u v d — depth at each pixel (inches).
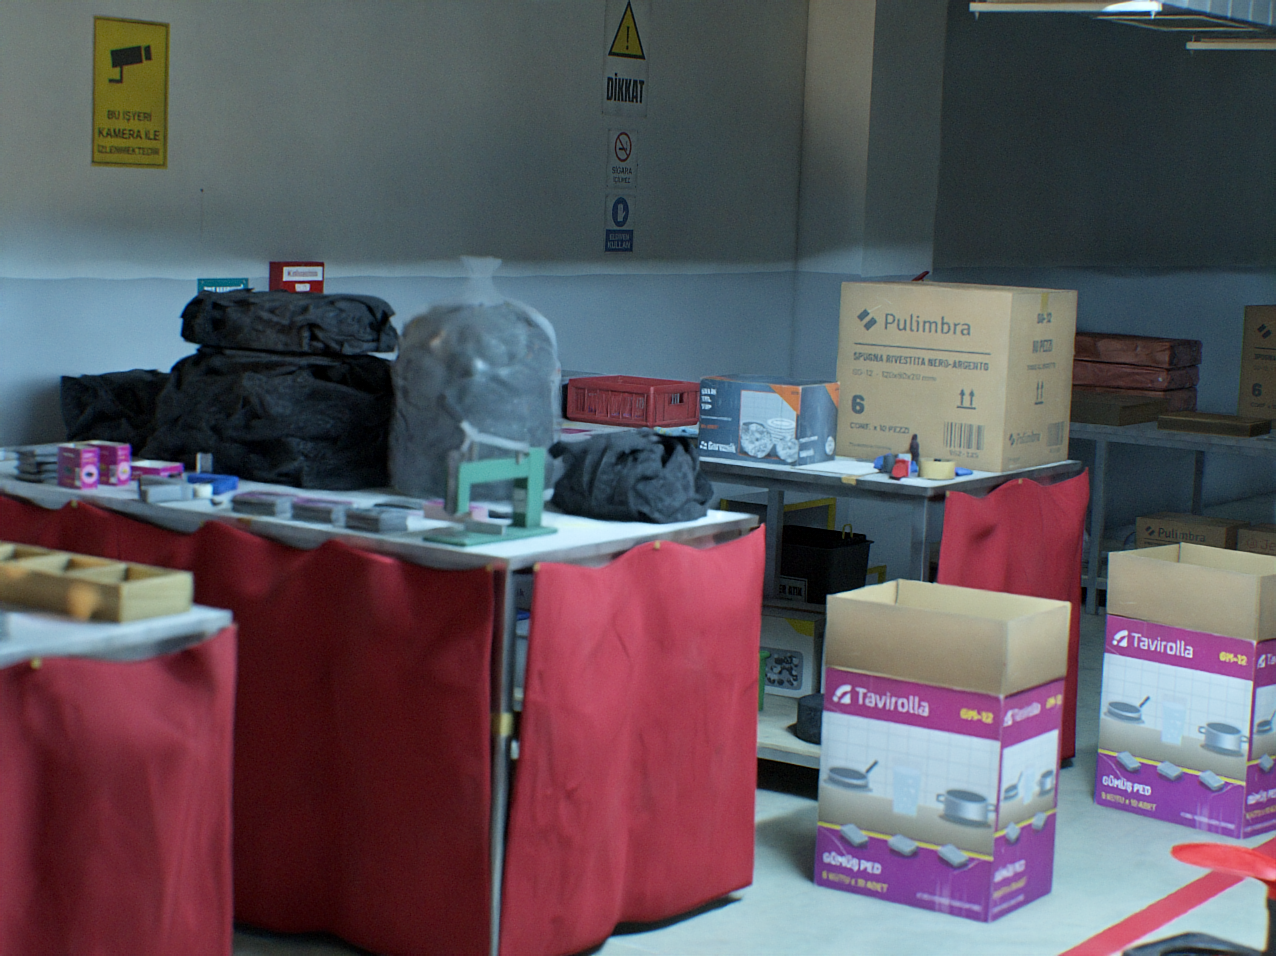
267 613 217.39
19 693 159.44
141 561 227.49
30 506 237.91
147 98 283.01
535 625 208.10
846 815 245.47
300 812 219.40
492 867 210.03
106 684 165.27
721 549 233.61
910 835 241.62
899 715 241.31
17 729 159.57
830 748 245.94
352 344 248.69
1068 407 298.96
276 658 217.63
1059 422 297.04
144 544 228.42
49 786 161.61
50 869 162.54
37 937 162.79
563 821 213.22
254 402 247.71
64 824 162.51
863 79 397.07
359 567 212.86
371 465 248.12
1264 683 272.52
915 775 240.83
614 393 318.81
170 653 171.13
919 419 288.61
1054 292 291.86
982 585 278.92
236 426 249.01
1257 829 274.97
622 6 358.56
